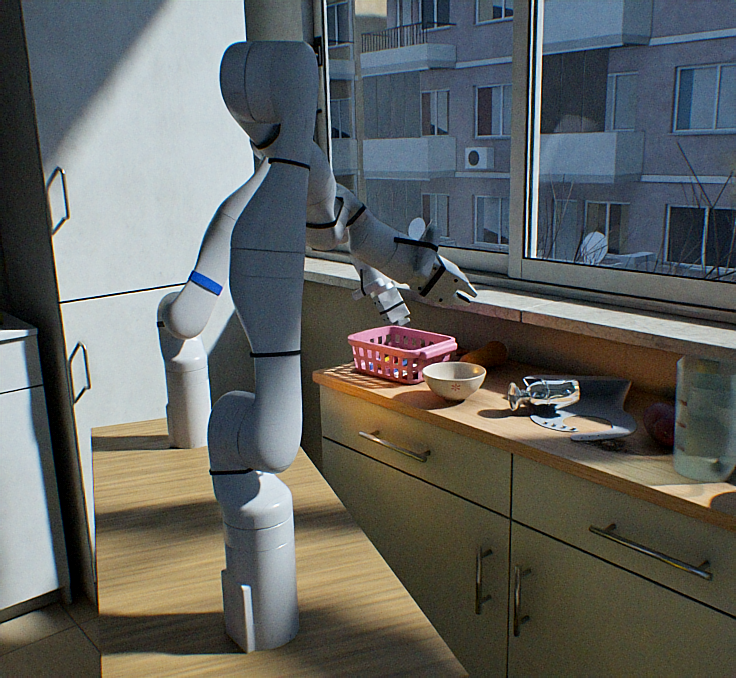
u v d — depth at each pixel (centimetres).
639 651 127.6
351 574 120.3
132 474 159.3
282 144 90.7
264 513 98.3
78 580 245.5
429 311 208.2
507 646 151.7
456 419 150.0
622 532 125.8
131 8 208.5
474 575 154.9
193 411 169.8
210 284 164.1
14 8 194.9
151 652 103.4
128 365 226.3
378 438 165.3
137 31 210.6
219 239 163.8
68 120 203.4
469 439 148.9
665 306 163.3
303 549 128.1
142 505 145.5
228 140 233.7
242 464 97.4
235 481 100.4
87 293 214.9
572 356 175.2
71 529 241.0
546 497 136.8
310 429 263.5
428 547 164.4
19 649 217.4
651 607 124.2
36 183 206.6
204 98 226.4
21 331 211.8
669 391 158.4
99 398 222.6
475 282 203.1
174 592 117.0
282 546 100.8
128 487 153.3
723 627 115.1
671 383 157.7
